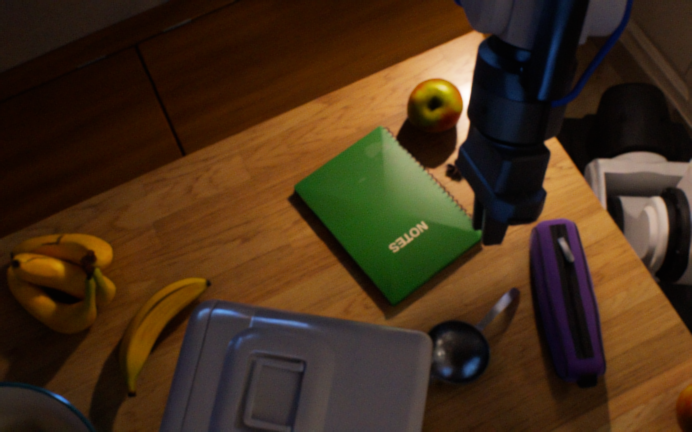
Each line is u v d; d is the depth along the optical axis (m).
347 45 1.491
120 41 1.540
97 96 1.489
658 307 0.926
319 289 0.971
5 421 0.900
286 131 1.071
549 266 0.904
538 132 0.675
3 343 0.974
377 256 0.971
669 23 1.666
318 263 0.986
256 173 1.047
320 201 1.009
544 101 0.656
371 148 1.036
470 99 0.694
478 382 0.907
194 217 1.027
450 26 1.491
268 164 1.052
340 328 0.690
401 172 1.017
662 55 1.761
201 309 0.708
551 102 0.651
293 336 0.681
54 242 0.981
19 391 0.866
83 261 0.899
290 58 1.489
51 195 1.405
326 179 1.022
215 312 0.703
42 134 1.462
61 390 0.943
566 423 0.879
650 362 0.900
